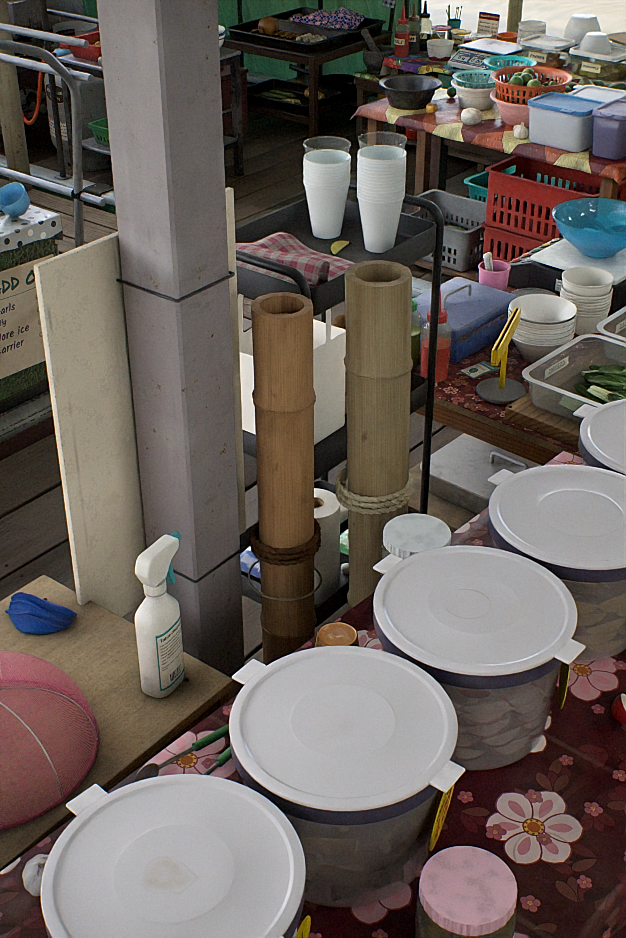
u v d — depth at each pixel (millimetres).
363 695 1547
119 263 1867
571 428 2479
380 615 1681
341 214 2400
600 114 3628
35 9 5242
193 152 1739
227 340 1941
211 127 1751
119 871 1316
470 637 1645
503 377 2643
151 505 2076
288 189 5120
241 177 5232
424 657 1607
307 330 1933
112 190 4963
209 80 1717
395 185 2276
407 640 1639
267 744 1476
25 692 1716
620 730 1782
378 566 1777
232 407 2010
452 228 4203
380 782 1425
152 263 1814
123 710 1848
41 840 1649
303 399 1991
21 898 1535
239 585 2202
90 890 1297
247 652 2628
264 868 1321
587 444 2067
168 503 2043
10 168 5040
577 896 1536
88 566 2042
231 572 2168
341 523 2789
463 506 2955
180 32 1643
